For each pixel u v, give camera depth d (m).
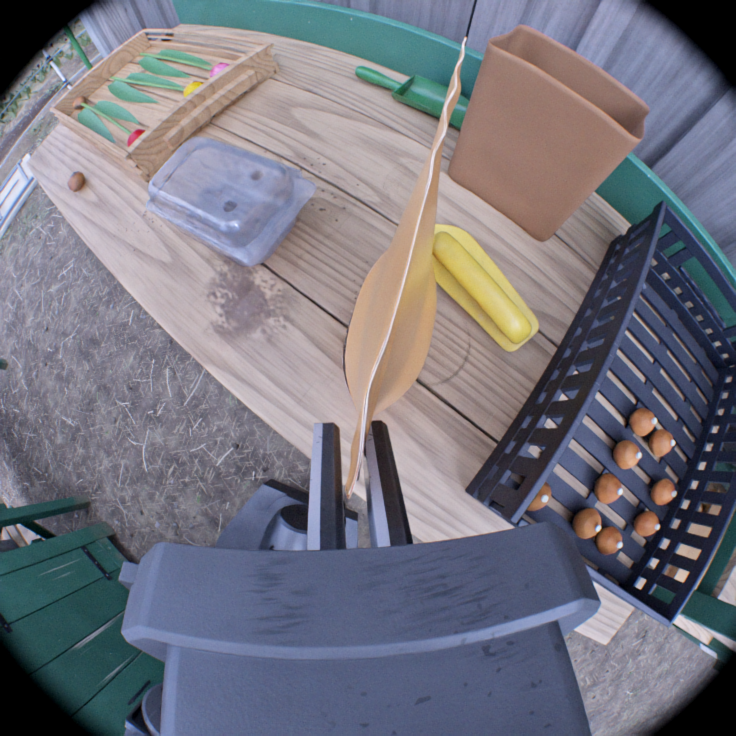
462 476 0.367
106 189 0.415
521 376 0.384
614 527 0.328
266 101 0.439
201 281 0.393
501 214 0.413
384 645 0.051
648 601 0.274
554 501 0.364
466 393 0.380
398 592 0.060
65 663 0.403
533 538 0.068
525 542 0.068
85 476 1.124
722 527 0.235
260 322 0.387
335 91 0.443
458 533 0.358
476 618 0.054
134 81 0.426
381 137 0.428
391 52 0.417
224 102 0.405
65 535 0.831
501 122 0.283
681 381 0.376
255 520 0.968
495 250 0.405
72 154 0.432
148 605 0.051
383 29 0.374
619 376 0.374
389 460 0.109
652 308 0.402
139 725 0.185
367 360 0.161
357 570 0.064
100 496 1.115
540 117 0.245
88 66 0.634
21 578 0.506
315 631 0.053
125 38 0.567
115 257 0.397
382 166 0.420
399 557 0.067
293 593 0.059
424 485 0.366
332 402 0.376
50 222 1.295
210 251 0.399
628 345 0.380
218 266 0.396
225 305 0.388
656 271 0.376
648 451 0.373
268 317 0.387
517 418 0.367
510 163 0.325
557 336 0.392
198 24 0.495
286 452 1.166
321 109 0.436
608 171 0.244
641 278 0.268
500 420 0.377
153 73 0.447
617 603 0.341
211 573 0.061
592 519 0.317
